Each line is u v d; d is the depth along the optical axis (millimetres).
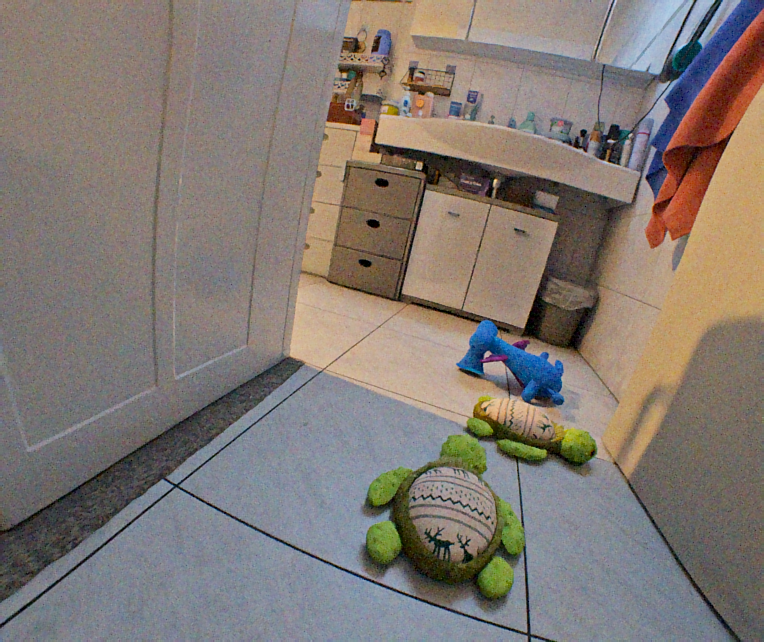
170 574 301
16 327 250
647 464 576
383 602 333
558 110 1515
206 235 453
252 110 443
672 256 918
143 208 342
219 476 444
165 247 389
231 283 541
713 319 492
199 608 280
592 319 1511
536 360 919
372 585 349
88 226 288
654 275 1011
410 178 1483
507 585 352
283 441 547
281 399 661
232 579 317
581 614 347
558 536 465
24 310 253
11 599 242
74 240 279
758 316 410
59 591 254
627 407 692
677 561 442
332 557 373
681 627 344
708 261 525
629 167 1265
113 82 260
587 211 1629
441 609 336
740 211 471
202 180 410
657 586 395
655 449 566
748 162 474
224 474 450
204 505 393
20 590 248
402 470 508
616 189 1288
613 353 1196
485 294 1578
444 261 1586
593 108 1462
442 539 371
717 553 383
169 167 352
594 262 1675
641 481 578
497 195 1551
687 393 520
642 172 1256
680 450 502
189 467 443
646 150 1248
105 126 268
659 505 512
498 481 565
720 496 402
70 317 298
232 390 639
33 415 282
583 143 1531
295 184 615
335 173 1660
